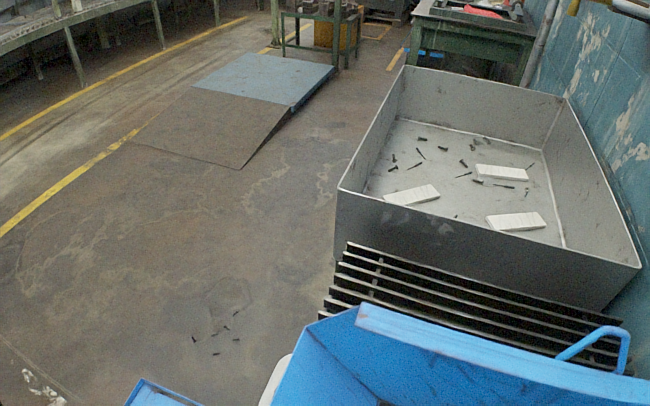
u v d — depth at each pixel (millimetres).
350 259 563
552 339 454
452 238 576
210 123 2247
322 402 309
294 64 3031
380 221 609
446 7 1689
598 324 471
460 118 1149
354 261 563
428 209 858
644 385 213
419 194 886
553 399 263
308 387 302
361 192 883
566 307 497
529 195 923
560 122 995
